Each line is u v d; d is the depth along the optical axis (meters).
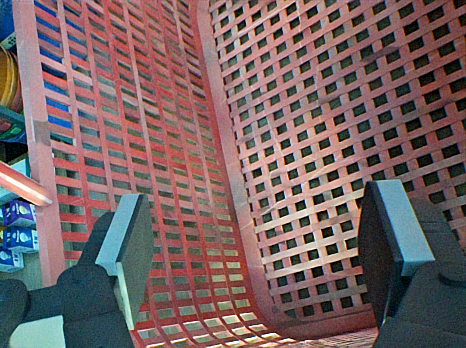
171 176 0.408
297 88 0.435
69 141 1.789
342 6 0.421
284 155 0.434
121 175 0.368
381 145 0.387
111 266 0.126
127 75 0.409
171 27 0.475
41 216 0.310
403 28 0.394
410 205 0.123
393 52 0.396
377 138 0.390
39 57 0.348
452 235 0.118
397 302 0.113
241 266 0.437
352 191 0.397
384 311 0.117
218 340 0.365
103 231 0.146
